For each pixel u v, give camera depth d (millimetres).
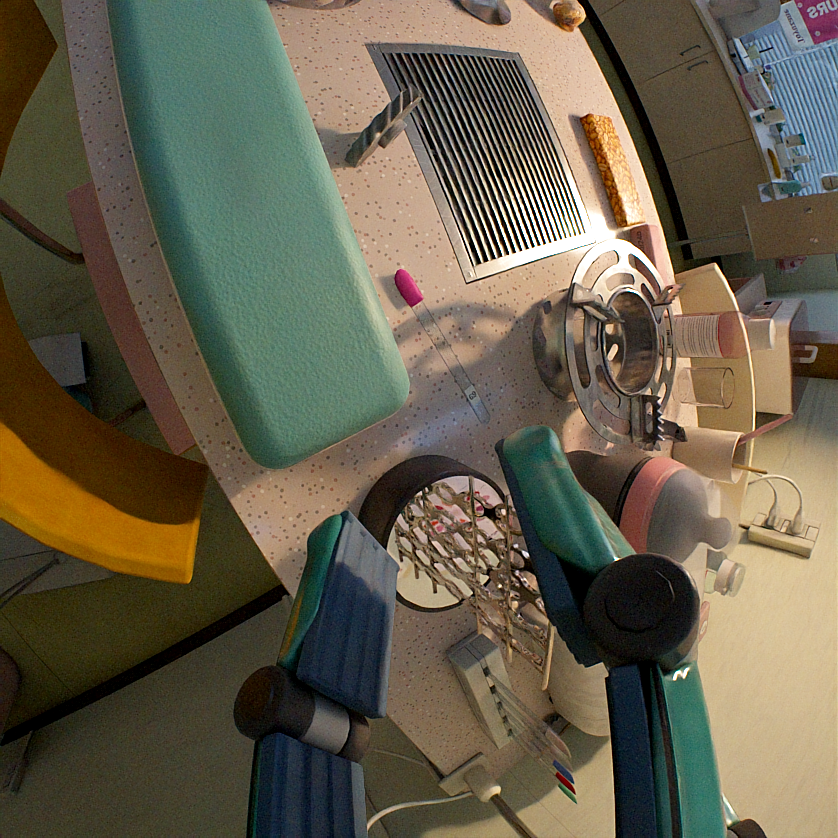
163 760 477
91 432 188
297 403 156
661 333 272
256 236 138
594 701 286
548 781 334
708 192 1367
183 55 103
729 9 783
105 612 725
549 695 368
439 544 222
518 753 365
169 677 707
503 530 173
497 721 287
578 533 54
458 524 209
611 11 1103
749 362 431
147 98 102
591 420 239
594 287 227
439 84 219
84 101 118
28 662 602
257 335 144
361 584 83
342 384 164
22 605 604
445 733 301
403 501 207
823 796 151
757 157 1067
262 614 855
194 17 98
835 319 1017
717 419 508
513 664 326
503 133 250
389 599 90
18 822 279
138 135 108
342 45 181
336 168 198
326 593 73
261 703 54
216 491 847
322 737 57
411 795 369
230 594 884
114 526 134
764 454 661
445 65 218
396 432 240
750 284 722
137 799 388
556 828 276
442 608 229
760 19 728
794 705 257
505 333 270
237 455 197
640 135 1466
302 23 165
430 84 217
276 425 153
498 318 266
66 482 136
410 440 245
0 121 113
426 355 243
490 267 258
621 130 317
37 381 170
